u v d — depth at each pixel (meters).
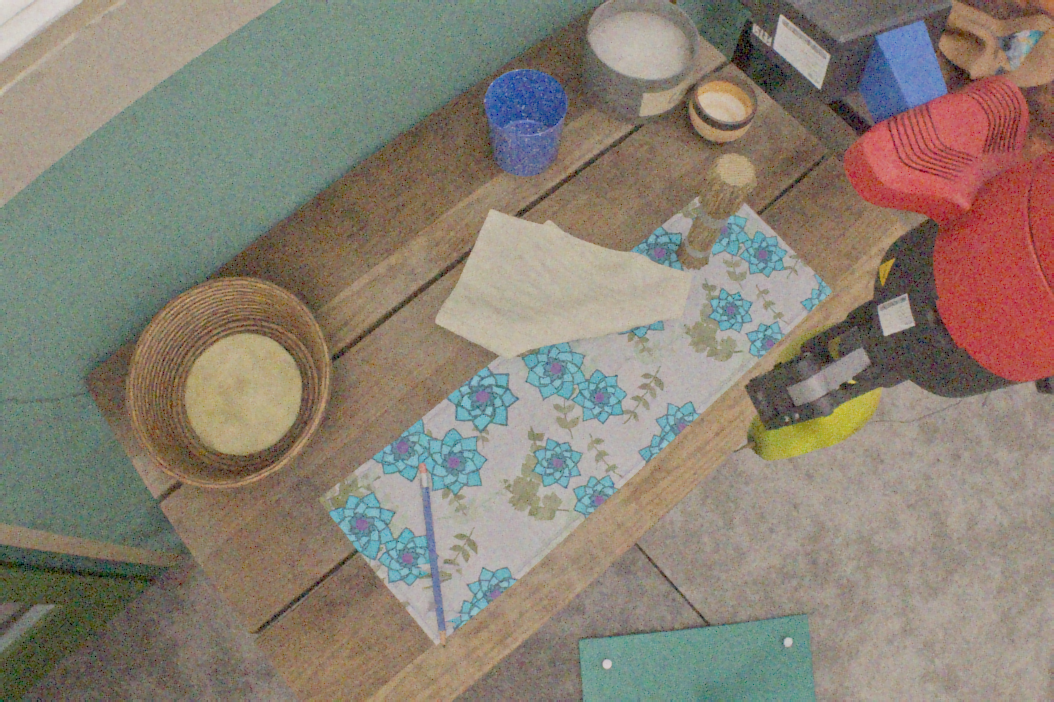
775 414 0.349
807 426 0.399
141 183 0.623
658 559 1.468
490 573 0.707
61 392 0.753
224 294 0.738
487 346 0.759
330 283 0.793
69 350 0.714
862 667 1.405
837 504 1.508
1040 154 0.910
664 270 0.805
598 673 1.387
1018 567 1.468
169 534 1.282
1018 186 0.219
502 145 0.782
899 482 1.524
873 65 0.260
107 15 0.466
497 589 0.703
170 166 0.635
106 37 0.480
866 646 1.418
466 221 0.818
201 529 0.710
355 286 0.792
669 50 0.825
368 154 0.851
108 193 0.601
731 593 1.450
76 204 0.580
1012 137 0.254
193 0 0.513
